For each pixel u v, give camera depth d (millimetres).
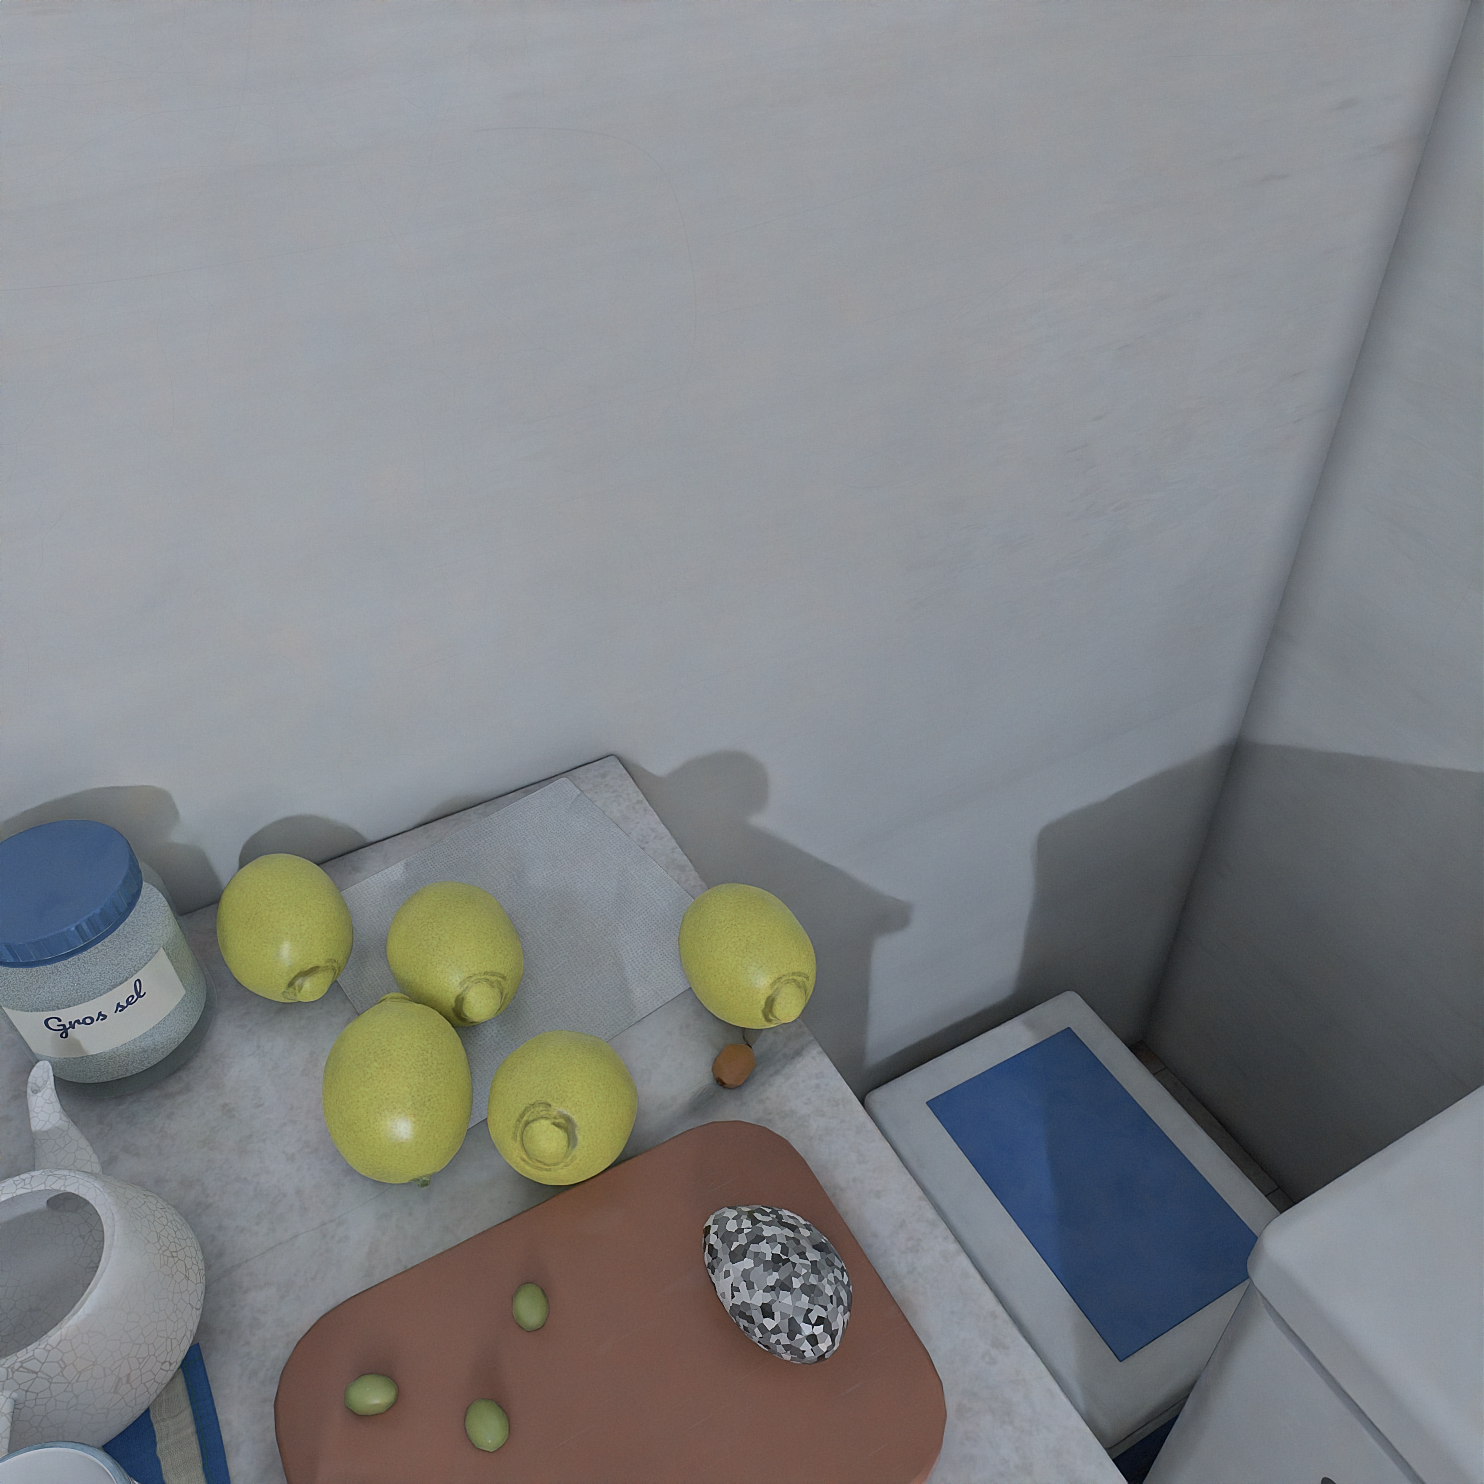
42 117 528
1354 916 1291
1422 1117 1303
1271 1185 1562
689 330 737
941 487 914
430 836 847
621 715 891
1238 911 1451
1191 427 1013
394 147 601
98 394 601
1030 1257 1182
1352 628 1168
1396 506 1082
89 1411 530
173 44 535
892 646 990
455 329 668
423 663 783
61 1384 521
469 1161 667
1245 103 843
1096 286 873
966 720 1096
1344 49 857
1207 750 1339
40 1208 615
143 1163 670
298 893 716
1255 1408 713
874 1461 536
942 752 1106
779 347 775
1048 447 945
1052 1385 576
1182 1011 1618
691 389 761
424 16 575
